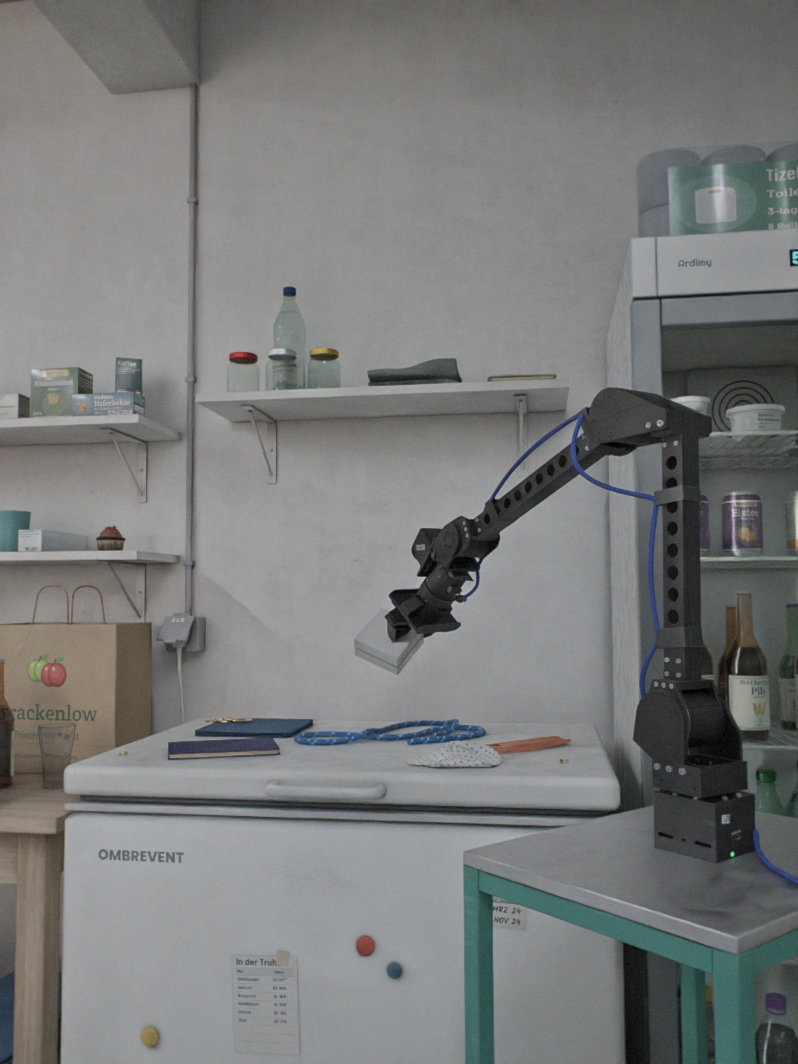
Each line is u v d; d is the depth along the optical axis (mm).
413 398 1963
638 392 1187
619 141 2128
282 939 1435
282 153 2254
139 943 1470
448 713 2103
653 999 1411
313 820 1452
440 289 2171
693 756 1132
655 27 2133
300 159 2246
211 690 2193
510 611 2097
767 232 1460
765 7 2097
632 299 1497
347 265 2210
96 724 1948
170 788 1474
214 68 2296
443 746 1530
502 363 2137
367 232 2207
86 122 2341
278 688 2168
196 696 2198
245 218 2258
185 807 1476
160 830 1477
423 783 1413
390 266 2193
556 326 2123
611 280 2110
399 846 1416
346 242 2214
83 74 2351
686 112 2109
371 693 2134
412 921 1406
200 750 1578
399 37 2227
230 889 1453
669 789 1079
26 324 2330
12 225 2354
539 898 988
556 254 2134
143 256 2293
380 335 2186
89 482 2276
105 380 2287
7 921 2234
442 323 2165
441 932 1398
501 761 1510
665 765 1085
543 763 1502
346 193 2222
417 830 1418
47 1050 1599
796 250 1450
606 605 2065
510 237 2153
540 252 2140
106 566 2254
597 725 2051
